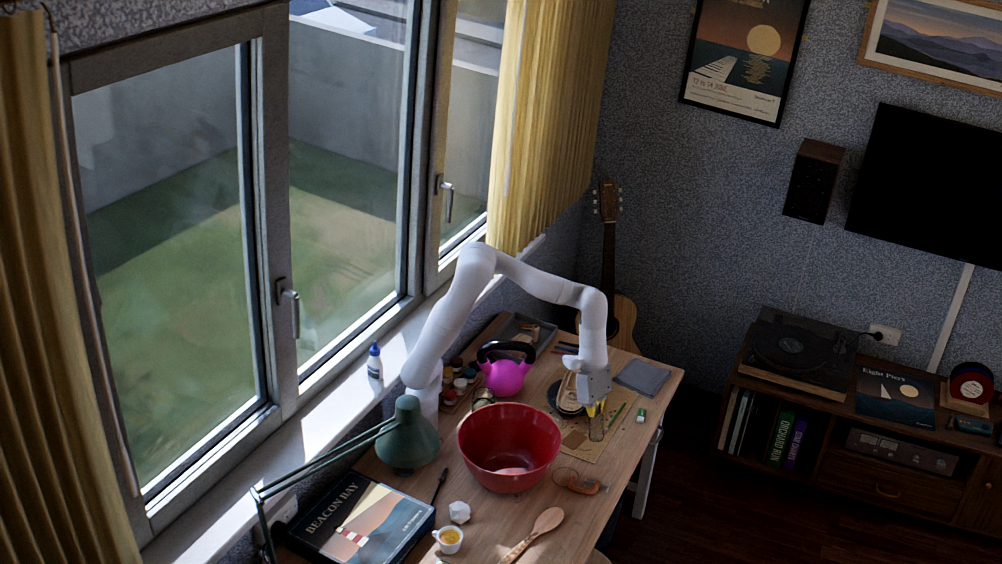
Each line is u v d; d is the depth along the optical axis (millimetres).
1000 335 3323
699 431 3556
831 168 3020
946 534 3208
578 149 3169
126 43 1207
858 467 3116
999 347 3339
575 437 2397
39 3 972
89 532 1141
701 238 3506
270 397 1840
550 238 3290
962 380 3156
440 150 2344
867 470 3111
